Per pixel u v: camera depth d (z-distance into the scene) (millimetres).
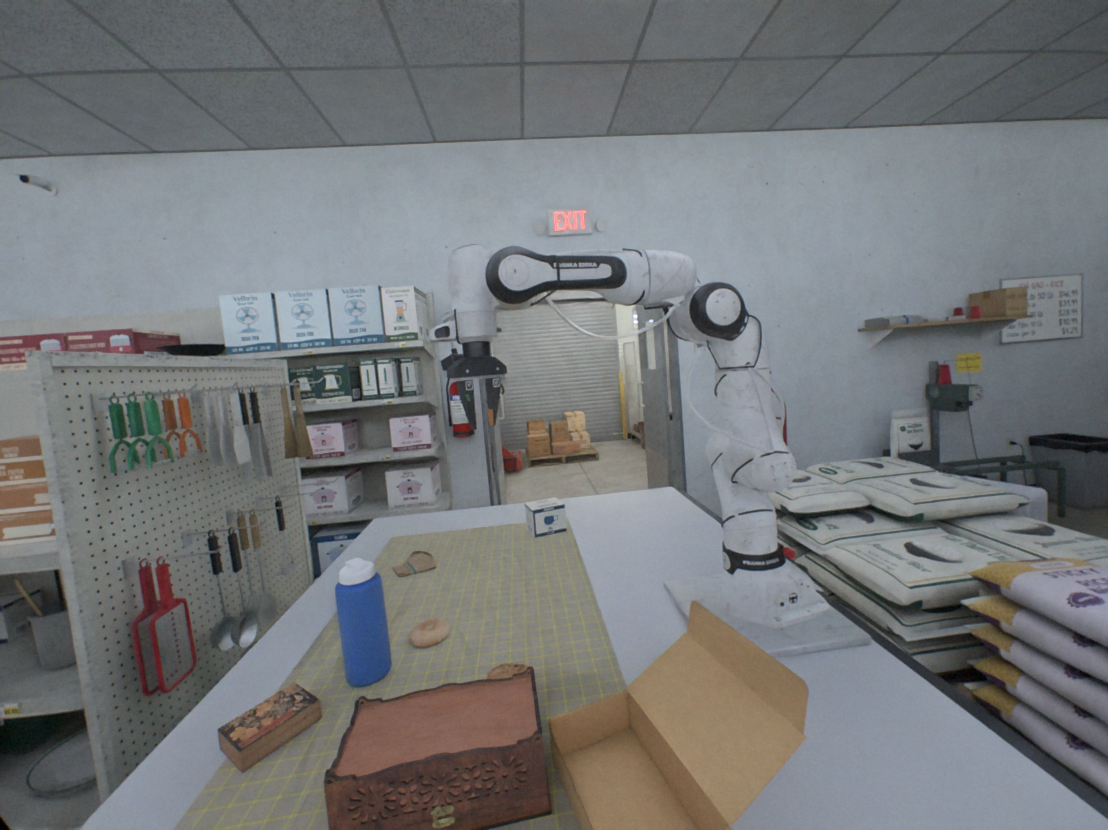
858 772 610
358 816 549
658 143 3280
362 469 3192
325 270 3136
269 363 1608
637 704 675
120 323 2986
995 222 3557
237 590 1349
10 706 915
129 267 3024
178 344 2995
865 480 2555
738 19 2200
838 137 3396
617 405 7952
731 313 839
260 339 2729
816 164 3396
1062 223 3608
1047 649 1291
